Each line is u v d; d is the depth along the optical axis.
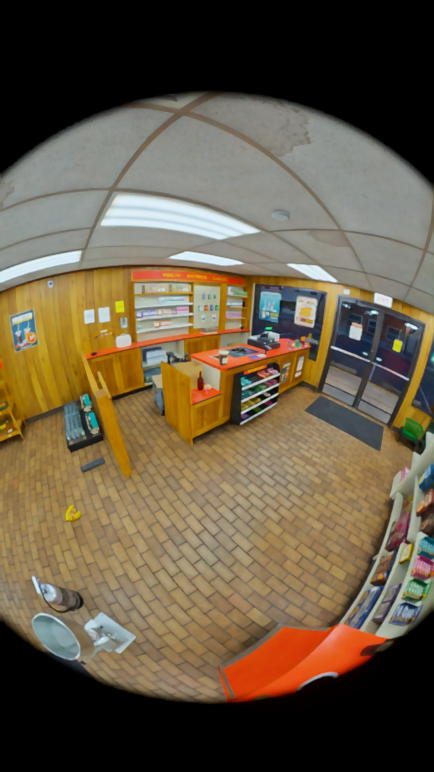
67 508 1.352
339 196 0.369
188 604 0.803
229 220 0.975
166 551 1.204
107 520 1.364
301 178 0.343
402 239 0.405
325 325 3.218
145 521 1.432
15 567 0.508
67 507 1.361
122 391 3.203
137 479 1.842
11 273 0.908
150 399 3.288
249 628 0.601
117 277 2.539
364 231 0.586
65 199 0.347
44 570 0.683
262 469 2.046
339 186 0.294
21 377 2.064
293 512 1.539
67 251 1.114
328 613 0.561
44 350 2.227
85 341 2.674
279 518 1.497
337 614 0.516
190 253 2.088
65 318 2.277
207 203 0.732
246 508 1.615
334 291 2.798
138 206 0.675
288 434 2.589
